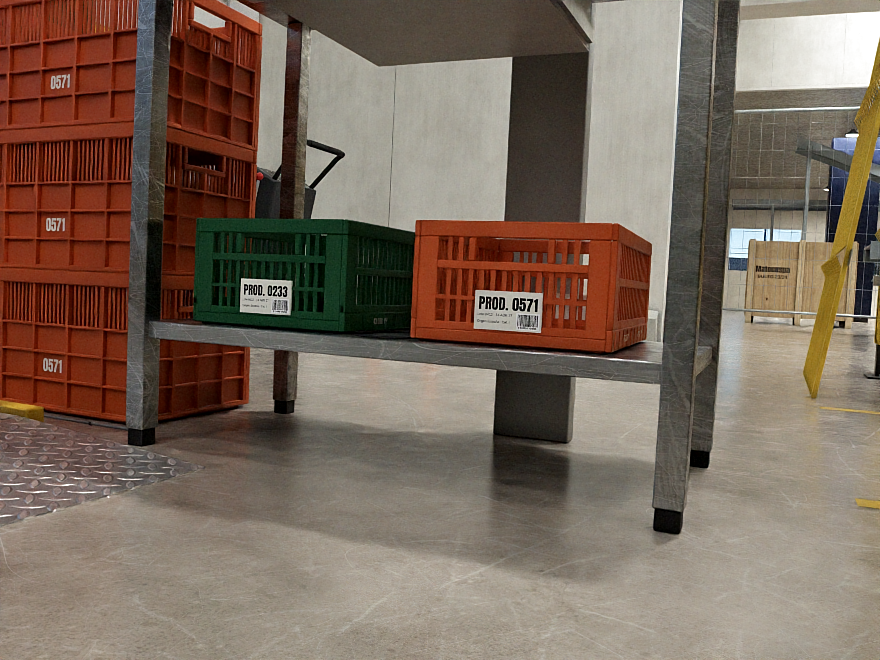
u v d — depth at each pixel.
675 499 1.003
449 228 1.154
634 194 4.718
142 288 1.343
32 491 1.025
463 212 5.159
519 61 1.595
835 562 0.920
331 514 1.026
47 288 1.623
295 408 1.855
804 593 0.818
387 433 1.602
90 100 1.559
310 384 2.293
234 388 1.807
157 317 1.372
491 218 5.083
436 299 1.168
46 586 0.741
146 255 1.339
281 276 1.280
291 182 1.734
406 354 1.159
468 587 0.798
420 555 0.887
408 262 1.438
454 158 5.170
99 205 1.557
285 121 1.735
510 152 1.610
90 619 0.676
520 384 1.619
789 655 0.670
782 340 6.324
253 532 0.937
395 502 1.098
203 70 1.636
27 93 1.629
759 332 7.734
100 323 1.565
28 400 1.658
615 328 1.092
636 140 4.701
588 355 1.062
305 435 1.540
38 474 1.095
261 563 0.836
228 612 0.708
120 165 1.535
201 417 1.676
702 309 1.400
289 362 1.757
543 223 1.102
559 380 1.586
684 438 0.996
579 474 1.320
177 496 1.071
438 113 5.204
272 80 5.714
